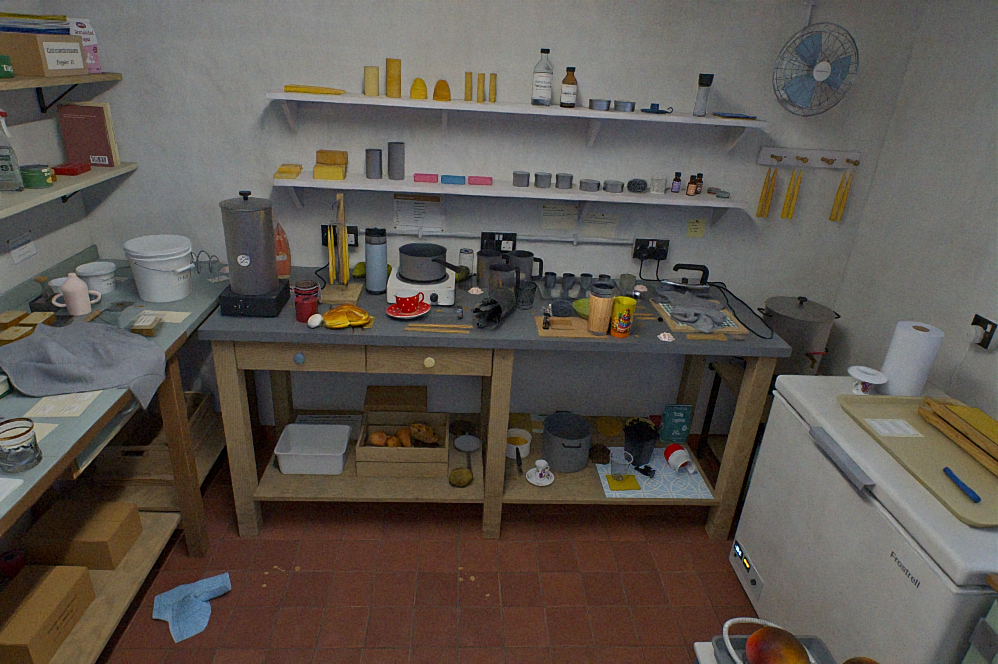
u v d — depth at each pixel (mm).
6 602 1676
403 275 2293
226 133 2350
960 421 1692
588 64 2320
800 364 2531
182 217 2474
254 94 2299
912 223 2328
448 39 2259
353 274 2466
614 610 2166
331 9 2198
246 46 2232
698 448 3017
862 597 1599
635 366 2873
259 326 2025
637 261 2658
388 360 2095
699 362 2786
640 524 2580
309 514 2513
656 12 2259
